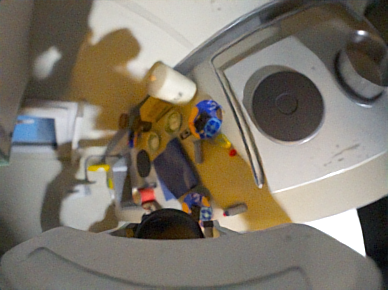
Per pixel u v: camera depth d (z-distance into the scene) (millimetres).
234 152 344
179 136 487
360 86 100
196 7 214
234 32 296
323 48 158
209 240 67
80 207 832
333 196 187
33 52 130
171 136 515
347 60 96
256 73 289
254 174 257
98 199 978
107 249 57
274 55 249
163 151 522
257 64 284
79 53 231
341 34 106
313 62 187
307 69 202
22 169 510
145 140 637
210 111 362
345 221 189
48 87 265
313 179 216
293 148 247
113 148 958
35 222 494
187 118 461
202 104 379
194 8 216
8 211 332
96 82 366
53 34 132
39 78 212
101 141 812
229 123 362
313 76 196
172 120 497
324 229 232
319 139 206
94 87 383
